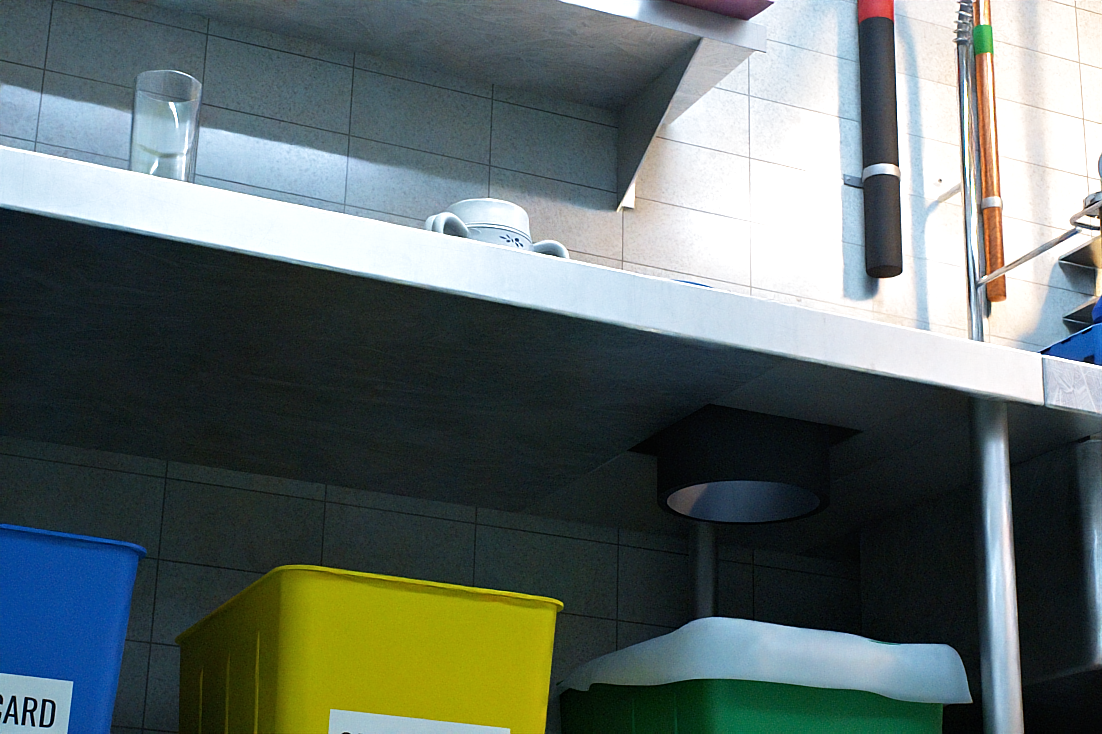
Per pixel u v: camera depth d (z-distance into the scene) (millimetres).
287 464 2338
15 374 2069
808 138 2863
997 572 1929
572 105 2723
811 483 2093
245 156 2508
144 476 2333
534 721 1772
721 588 2587
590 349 1925
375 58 2624
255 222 1693
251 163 2508
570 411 2107
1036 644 2132
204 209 1678
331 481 2398
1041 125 3045
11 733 1598
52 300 1861
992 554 1937
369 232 1732
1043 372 1979
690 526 2524
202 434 2240
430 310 1844
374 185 2567
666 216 2728
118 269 1780
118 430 2239
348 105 2587
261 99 2541
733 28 2524
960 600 2271
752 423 2089
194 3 2506
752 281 2751
